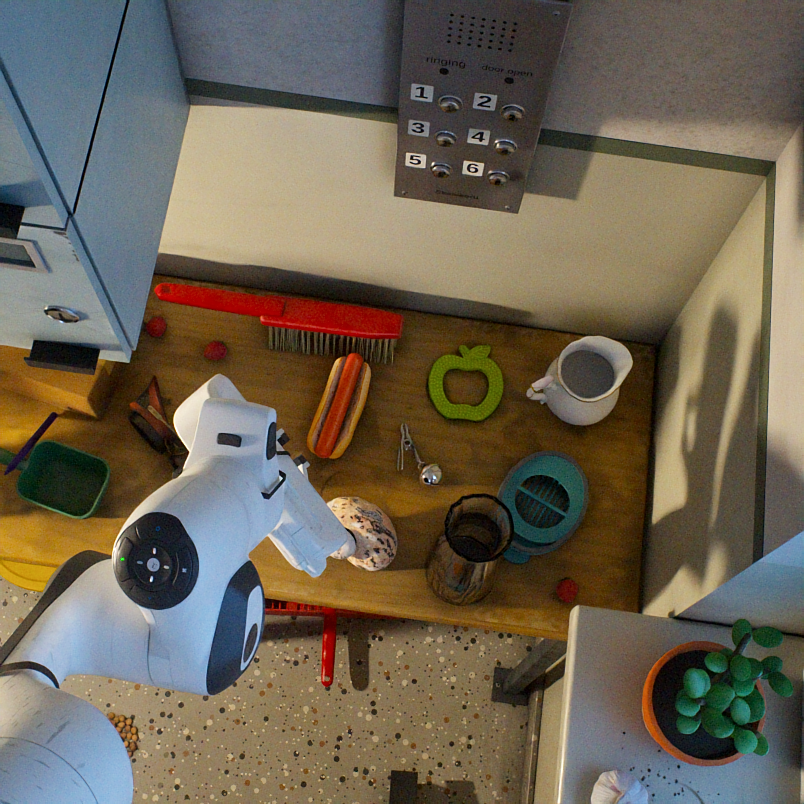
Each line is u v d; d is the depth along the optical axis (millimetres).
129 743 2005
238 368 1387
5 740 721
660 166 1064
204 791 1988
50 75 692
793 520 857
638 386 1402
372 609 1303
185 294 1333
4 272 846
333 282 1383
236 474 986
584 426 1382
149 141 942
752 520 956
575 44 921
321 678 2003
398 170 1088
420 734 2034
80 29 735
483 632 2096
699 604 1101
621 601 1316
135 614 943
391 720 2039
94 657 954
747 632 975
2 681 818
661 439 1342
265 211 1243
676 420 1280
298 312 1346
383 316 1352
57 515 1320
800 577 956
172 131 1014
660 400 1377
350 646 2078
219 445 1010
